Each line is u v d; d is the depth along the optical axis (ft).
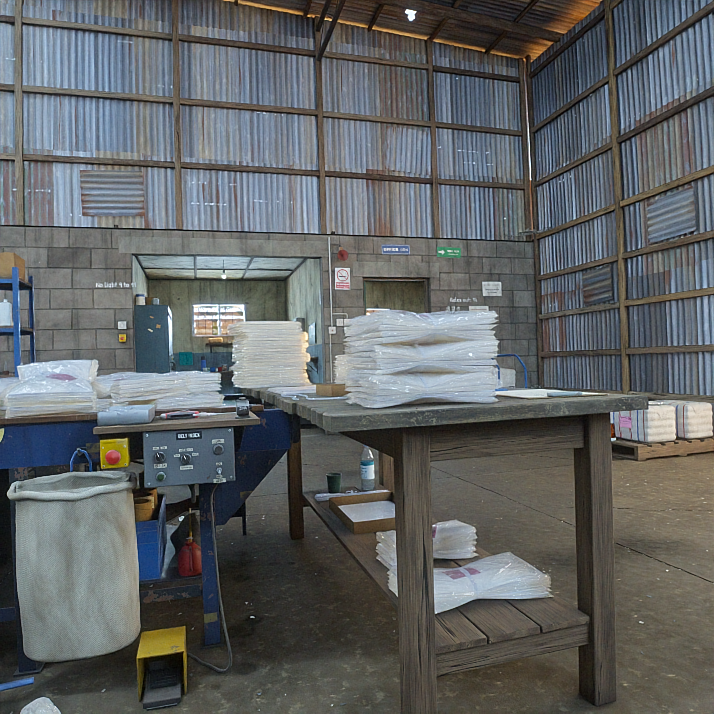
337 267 23.470
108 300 20.933
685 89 17.938
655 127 19.174
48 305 20.343
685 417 16.071
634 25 19.882
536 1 21.983
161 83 21.813
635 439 16.085
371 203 24.186
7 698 5.017
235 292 34.012
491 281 25.513
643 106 19.672
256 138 22.835
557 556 8.281
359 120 24.132
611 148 21.149
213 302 33.637
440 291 24.789
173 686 5.059
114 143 21.314
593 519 4.665
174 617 6.660
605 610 4.689
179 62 22.006
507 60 26.249
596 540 4.670
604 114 21.583
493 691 4.953
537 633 4.544
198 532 6.549
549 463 15.508
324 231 23.401
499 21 23.137
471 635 4.450
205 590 5.927
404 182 24.666
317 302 25.896
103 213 21.082
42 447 5.519
